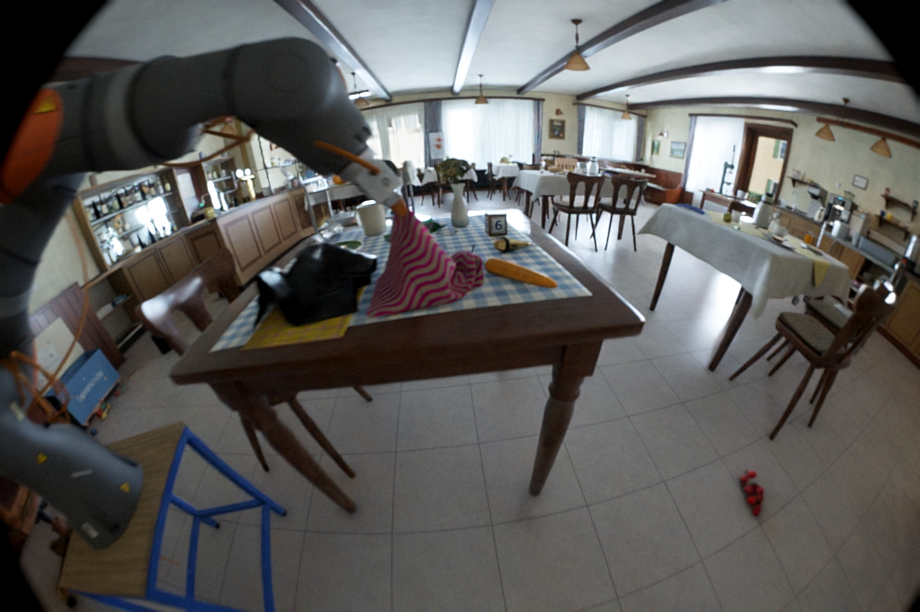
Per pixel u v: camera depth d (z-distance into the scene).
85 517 0.159
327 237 0.748
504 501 0.866
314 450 1.029
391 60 2.817
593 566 0.661
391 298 0.407
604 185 2.592
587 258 2.558
